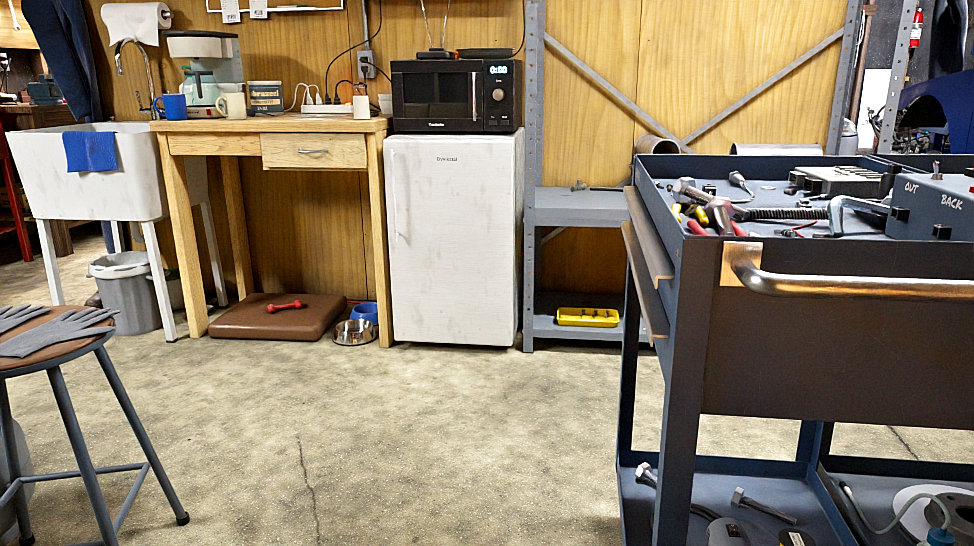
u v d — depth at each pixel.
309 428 2.016
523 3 2.525
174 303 3.022
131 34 2.723
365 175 2.916
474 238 2.383
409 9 2.670
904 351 0.698
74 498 1.694
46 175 2.478
